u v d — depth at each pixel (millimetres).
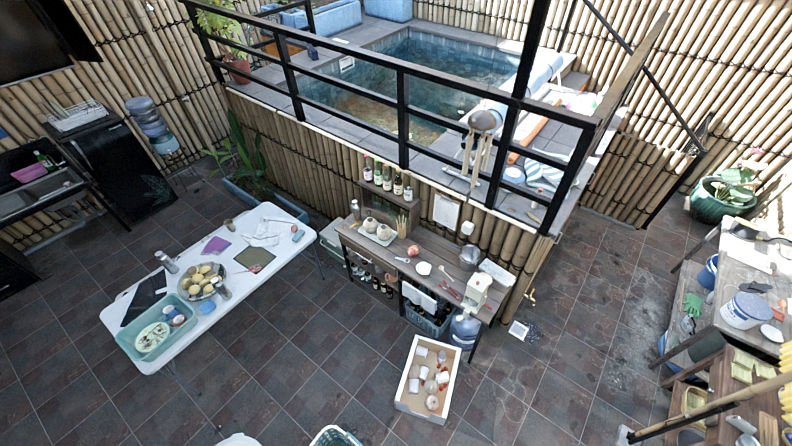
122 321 2345
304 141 3244
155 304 2332
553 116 1621
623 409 2634
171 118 4367
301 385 2761
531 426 2555
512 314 2915
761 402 1946
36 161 3459
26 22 2930
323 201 3814
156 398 2696
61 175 3519
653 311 3214
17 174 3373
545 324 3125
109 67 3626
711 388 2092
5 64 2929
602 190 3872
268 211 3122
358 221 2882
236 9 4419
